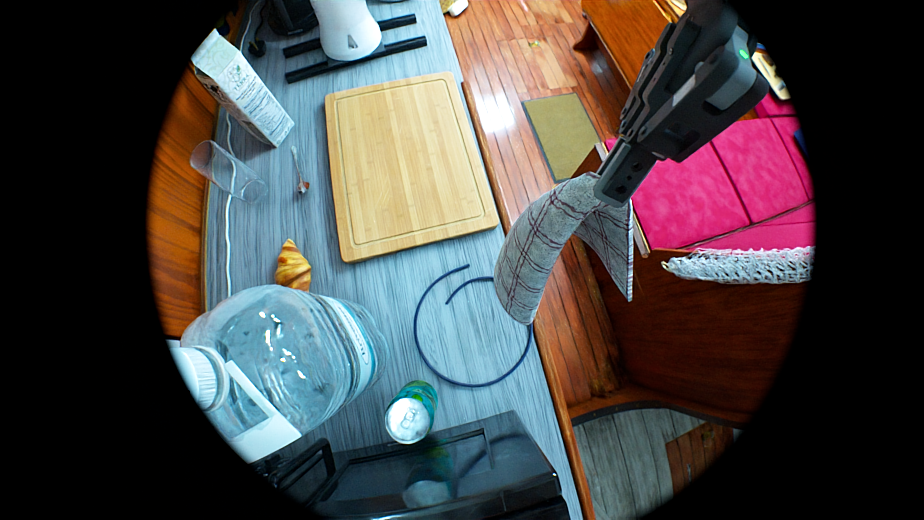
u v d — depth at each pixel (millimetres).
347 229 531
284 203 561
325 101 620
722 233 1125
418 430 362
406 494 259
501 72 1874
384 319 506
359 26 607
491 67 1883
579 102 1824
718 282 750
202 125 557
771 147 1292
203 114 562
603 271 1381
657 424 1261
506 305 368
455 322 513
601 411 1130
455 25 1999
